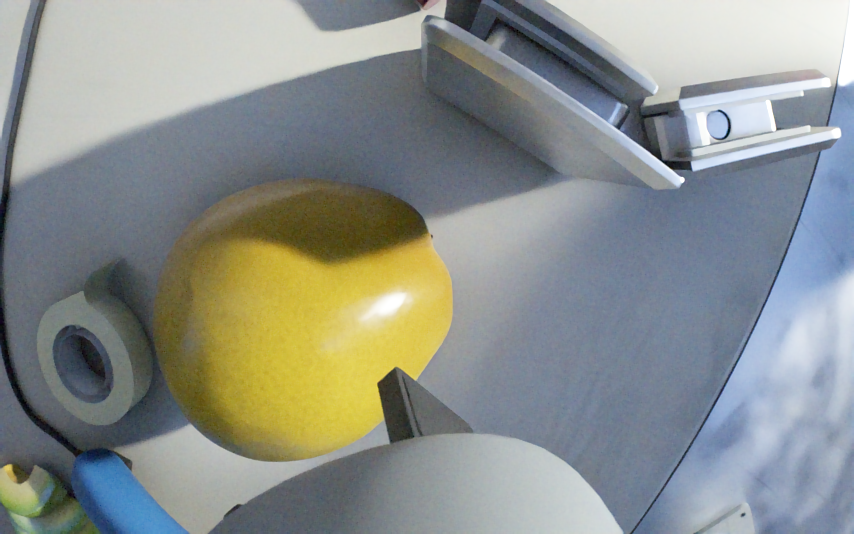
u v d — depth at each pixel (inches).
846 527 13.03
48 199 7.72
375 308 5.20
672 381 8.33
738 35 7.37
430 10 7.35
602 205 7.84
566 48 4.35
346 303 5.08
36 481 8.09
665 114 4.85
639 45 7.43
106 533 6.94
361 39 7.41
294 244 5.33
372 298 5.20
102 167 7.65
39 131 7.51
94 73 7.38
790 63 7.43
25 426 8.48
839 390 11.93
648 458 8.58
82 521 8.30
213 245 5.40
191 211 7.80
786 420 12.01
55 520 8.18
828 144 4.23
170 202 7.77
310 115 7.59
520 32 4.62
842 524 12.97
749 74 7.48
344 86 7.53
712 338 8.22
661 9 7.33
